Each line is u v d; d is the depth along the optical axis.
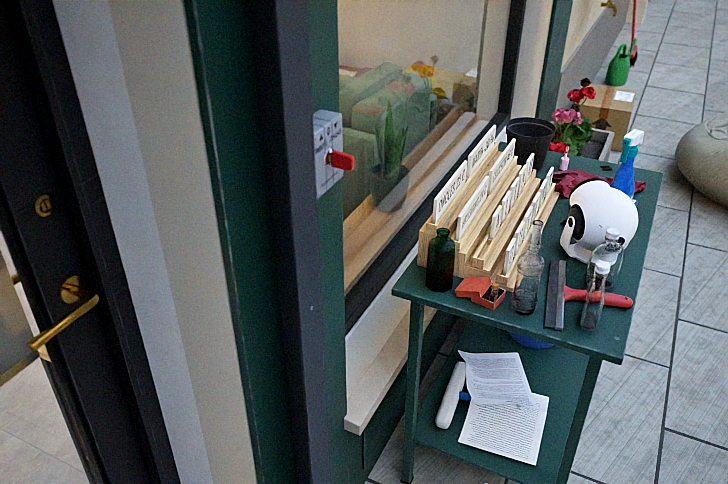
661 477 1.926
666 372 2.289
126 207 0.997
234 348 1.061
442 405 1.835
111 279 1.066
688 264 2.841
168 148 0.885
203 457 1.311
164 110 0.851
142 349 1.185
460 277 1.506
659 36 5.784
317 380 1.144
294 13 0.781
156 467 1.322
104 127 0.924
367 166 2.594
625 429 2.075
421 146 2.834
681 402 2.173
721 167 3.061
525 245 1.570
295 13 0.783
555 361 2.039
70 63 0.887
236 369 1.090
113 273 1.066
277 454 1.274
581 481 1.914
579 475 1.933
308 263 0.991
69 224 0.999
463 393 1.879
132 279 1.093
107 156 0.954
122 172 0.958
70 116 0.910
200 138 0.847
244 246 0.969
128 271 1.086
